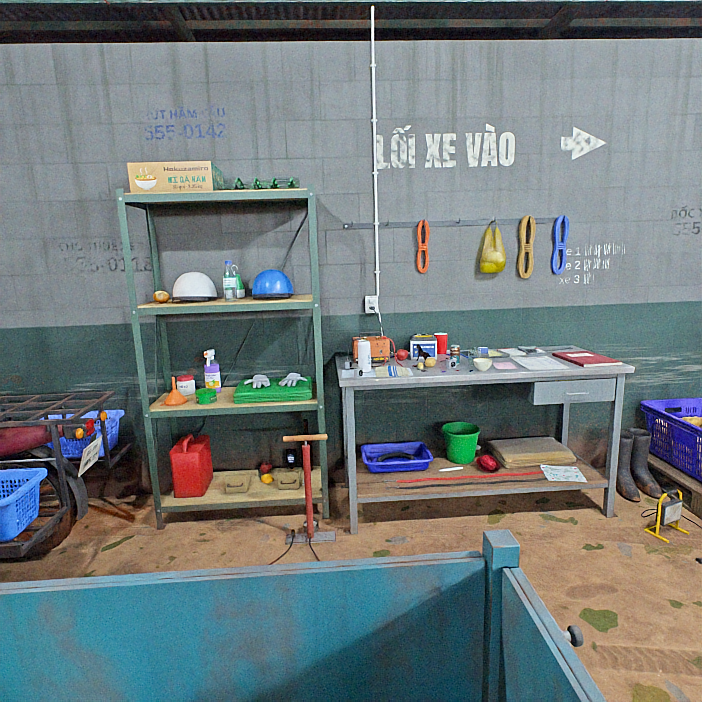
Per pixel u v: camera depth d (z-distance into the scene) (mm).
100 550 2420
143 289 2745
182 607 642
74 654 646
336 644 669
